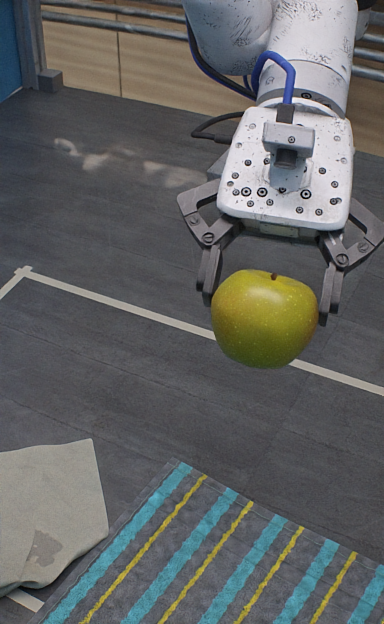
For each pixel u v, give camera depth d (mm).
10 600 704
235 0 604
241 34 643
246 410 889
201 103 2423
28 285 1064
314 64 600
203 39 661
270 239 613
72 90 1542
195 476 814
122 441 856
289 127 527
